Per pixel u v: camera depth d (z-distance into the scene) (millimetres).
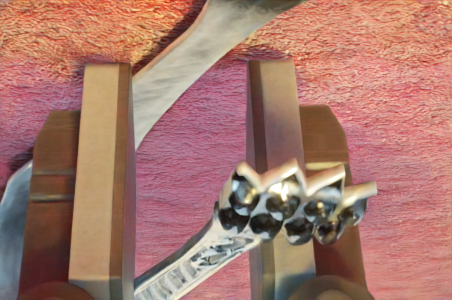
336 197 128
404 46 172
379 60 177
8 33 167
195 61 165
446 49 173
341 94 190
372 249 293
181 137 210
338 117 200
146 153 218
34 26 165
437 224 270
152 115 189
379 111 197
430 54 175
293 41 170
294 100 161
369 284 334
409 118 200
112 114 159
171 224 268
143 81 174
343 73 182
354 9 160
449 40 170
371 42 171
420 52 174
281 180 124
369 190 130
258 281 149
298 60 177
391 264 310
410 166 227
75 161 159
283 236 143
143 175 231
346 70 181
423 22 164
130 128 165
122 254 142
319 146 161
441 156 221
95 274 140
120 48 172
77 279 140
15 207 240
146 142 212
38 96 189
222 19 151
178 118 200
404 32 167
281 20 163
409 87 188
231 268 312
